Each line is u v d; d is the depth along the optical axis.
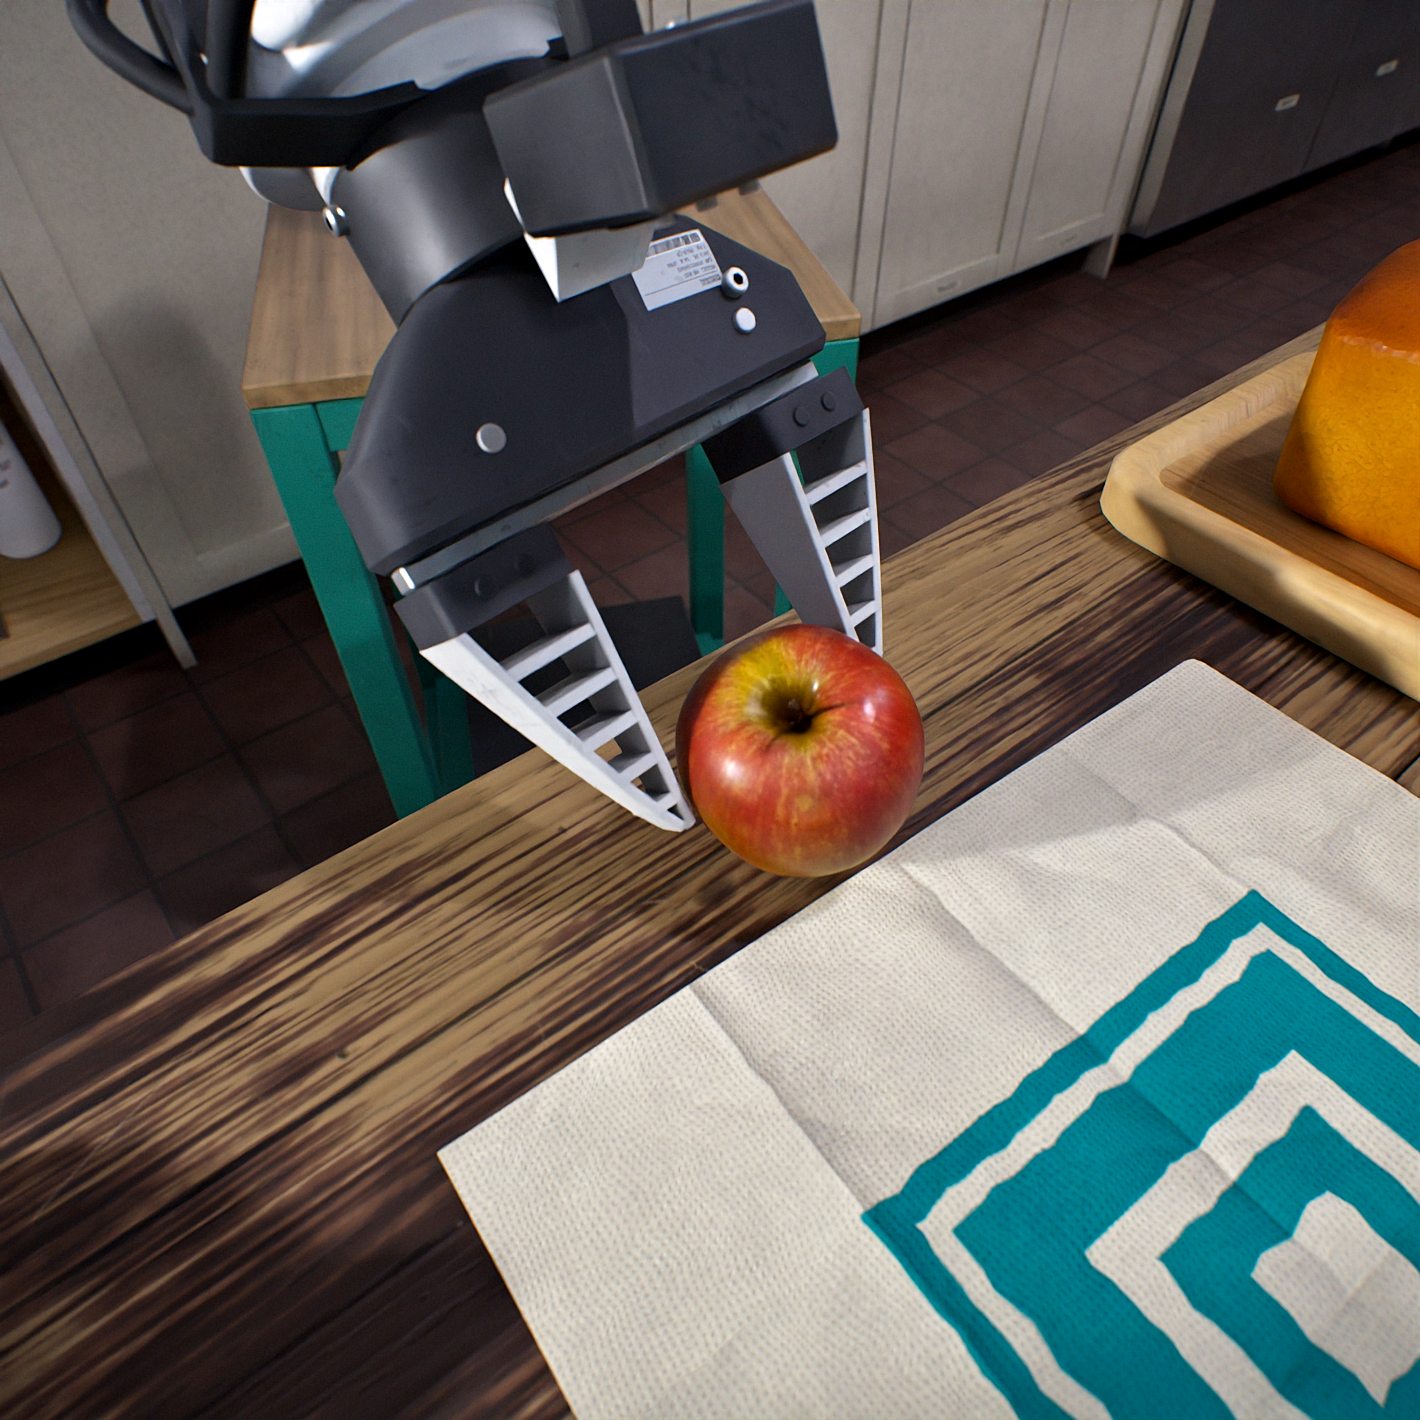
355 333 0.637
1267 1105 0.220
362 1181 0.211
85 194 1.081
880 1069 0.226
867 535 0.262
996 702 0.308
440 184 0.197
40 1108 0.221
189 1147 0.216
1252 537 0.332
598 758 0.223
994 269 2.119
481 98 0.195
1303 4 2.164
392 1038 0.233
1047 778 0.285
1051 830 0.272
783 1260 0.199
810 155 0.168
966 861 0.265
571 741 0.219
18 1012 1.096
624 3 0.158
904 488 1.791
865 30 1.585
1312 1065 0.226
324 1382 0.186
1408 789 0.284
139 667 1.472
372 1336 0.191
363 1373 0.187
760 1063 0.228
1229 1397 0.183
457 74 0.193
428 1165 0.213
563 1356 0.188
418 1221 0.205
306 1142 0.216
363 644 0.744
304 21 0.173
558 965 0.246
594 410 0.216
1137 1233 0.203
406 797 0.870
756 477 0.255
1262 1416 0.181
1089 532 0.368
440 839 0.272
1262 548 0.328
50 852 1.244
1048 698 0.309
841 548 0.273
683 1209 0.206
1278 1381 0.185
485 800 0.281
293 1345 0.190
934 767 0.290
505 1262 0.199
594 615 0.219
